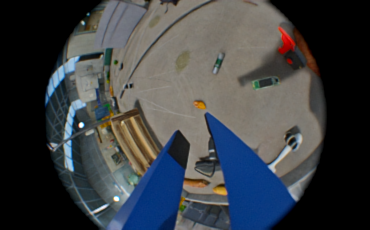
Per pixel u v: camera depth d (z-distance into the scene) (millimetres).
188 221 1558
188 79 221
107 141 5391
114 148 5469
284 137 108
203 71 191
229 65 152
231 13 76
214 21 112
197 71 199
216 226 579
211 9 91
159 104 322
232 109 186
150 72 291
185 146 69
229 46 131
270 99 123
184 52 194
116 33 202
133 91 417
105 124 3253
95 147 4263
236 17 78
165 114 323
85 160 2839
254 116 158
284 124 109
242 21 77
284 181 84
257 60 110
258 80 126
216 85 187
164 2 109
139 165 342
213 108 213
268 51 83
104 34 146
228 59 147
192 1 89
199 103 214
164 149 51
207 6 88
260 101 140
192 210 882
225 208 695
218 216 813
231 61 146
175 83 248
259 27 62
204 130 252
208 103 216
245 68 135
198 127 260
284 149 108
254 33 80
